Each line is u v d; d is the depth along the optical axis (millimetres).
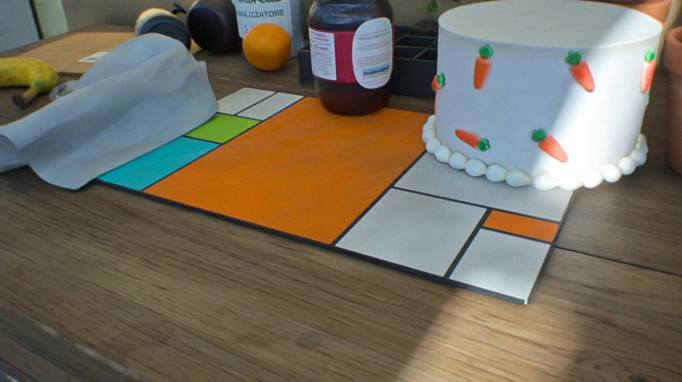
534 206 377
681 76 368
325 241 354
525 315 290
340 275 328
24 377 479
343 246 348
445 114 434
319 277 327
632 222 360
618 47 352
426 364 264
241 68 723
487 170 407
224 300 314
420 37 656
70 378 417
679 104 384
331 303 306
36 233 388
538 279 309
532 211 372
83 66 761
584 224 361
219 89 651
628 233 349
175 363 273
